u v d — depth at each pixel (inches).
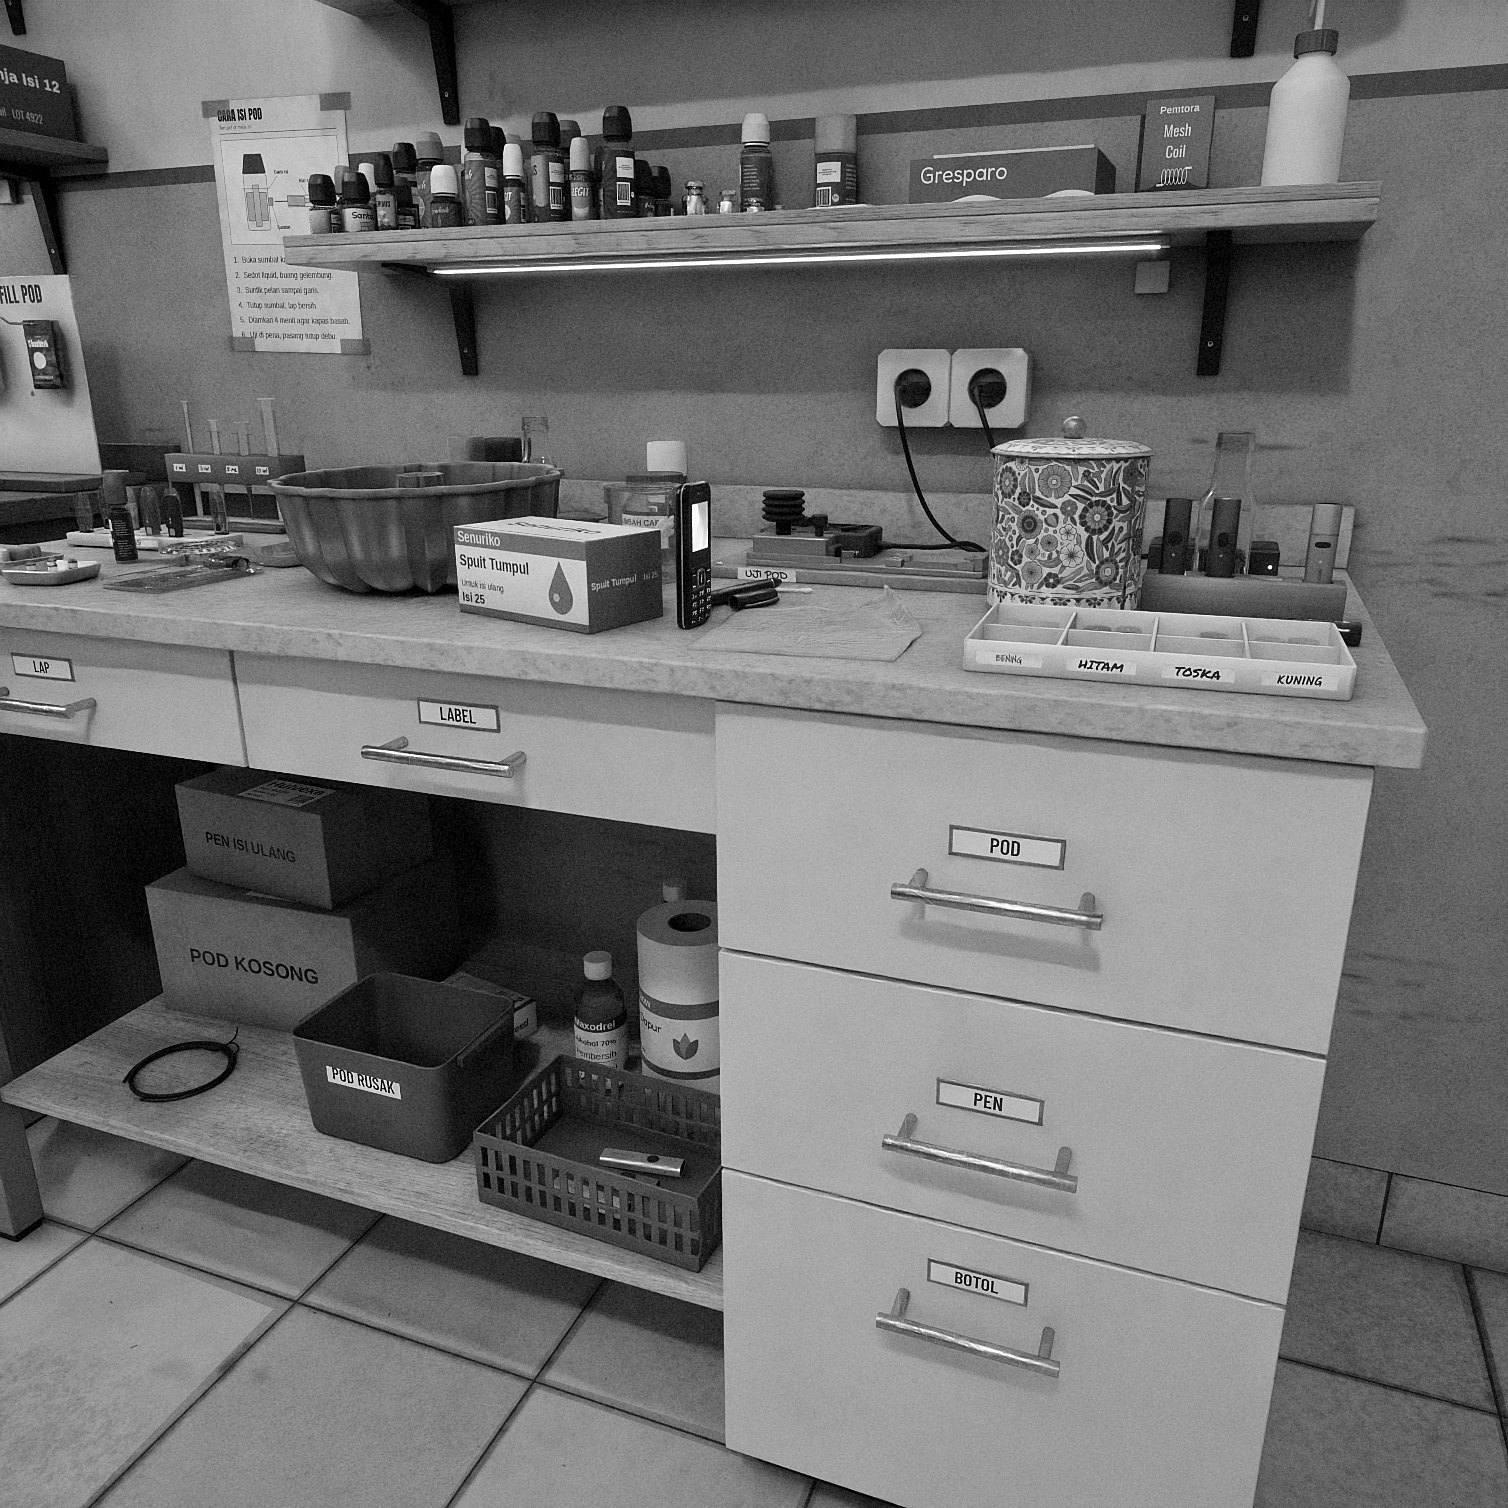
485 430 58.85
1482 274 42.53
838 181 47.69
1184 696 28.70
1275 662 28.45
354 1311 50.79
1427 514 45.31
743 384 53.46
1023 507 36.30
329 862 54.05
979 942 31.94
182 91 59.44
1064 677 30.25
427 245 49.72
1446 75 41.26
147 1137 50.05
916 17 46.66
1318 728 26.85
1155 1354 33.69
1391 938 50.32
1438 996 50.32
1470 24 40.63
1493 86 40.89
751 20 48.88
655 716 34.43
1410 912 49.74
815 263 50.78
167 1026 57.84
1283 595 36.40
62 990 63.64
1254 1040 29.98
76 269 65.05
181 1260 53.72
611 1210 42.84
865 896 32.77
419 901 59.02
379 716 38.09
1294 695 28.53
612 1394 46.65
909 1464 38.17
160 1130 49.97
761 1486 42.80
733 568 44.51
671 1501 42.25
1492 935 48.84
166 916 57.51
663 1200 41.65
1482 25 40.52
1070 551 35.97
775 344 52.41
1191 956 29.94
